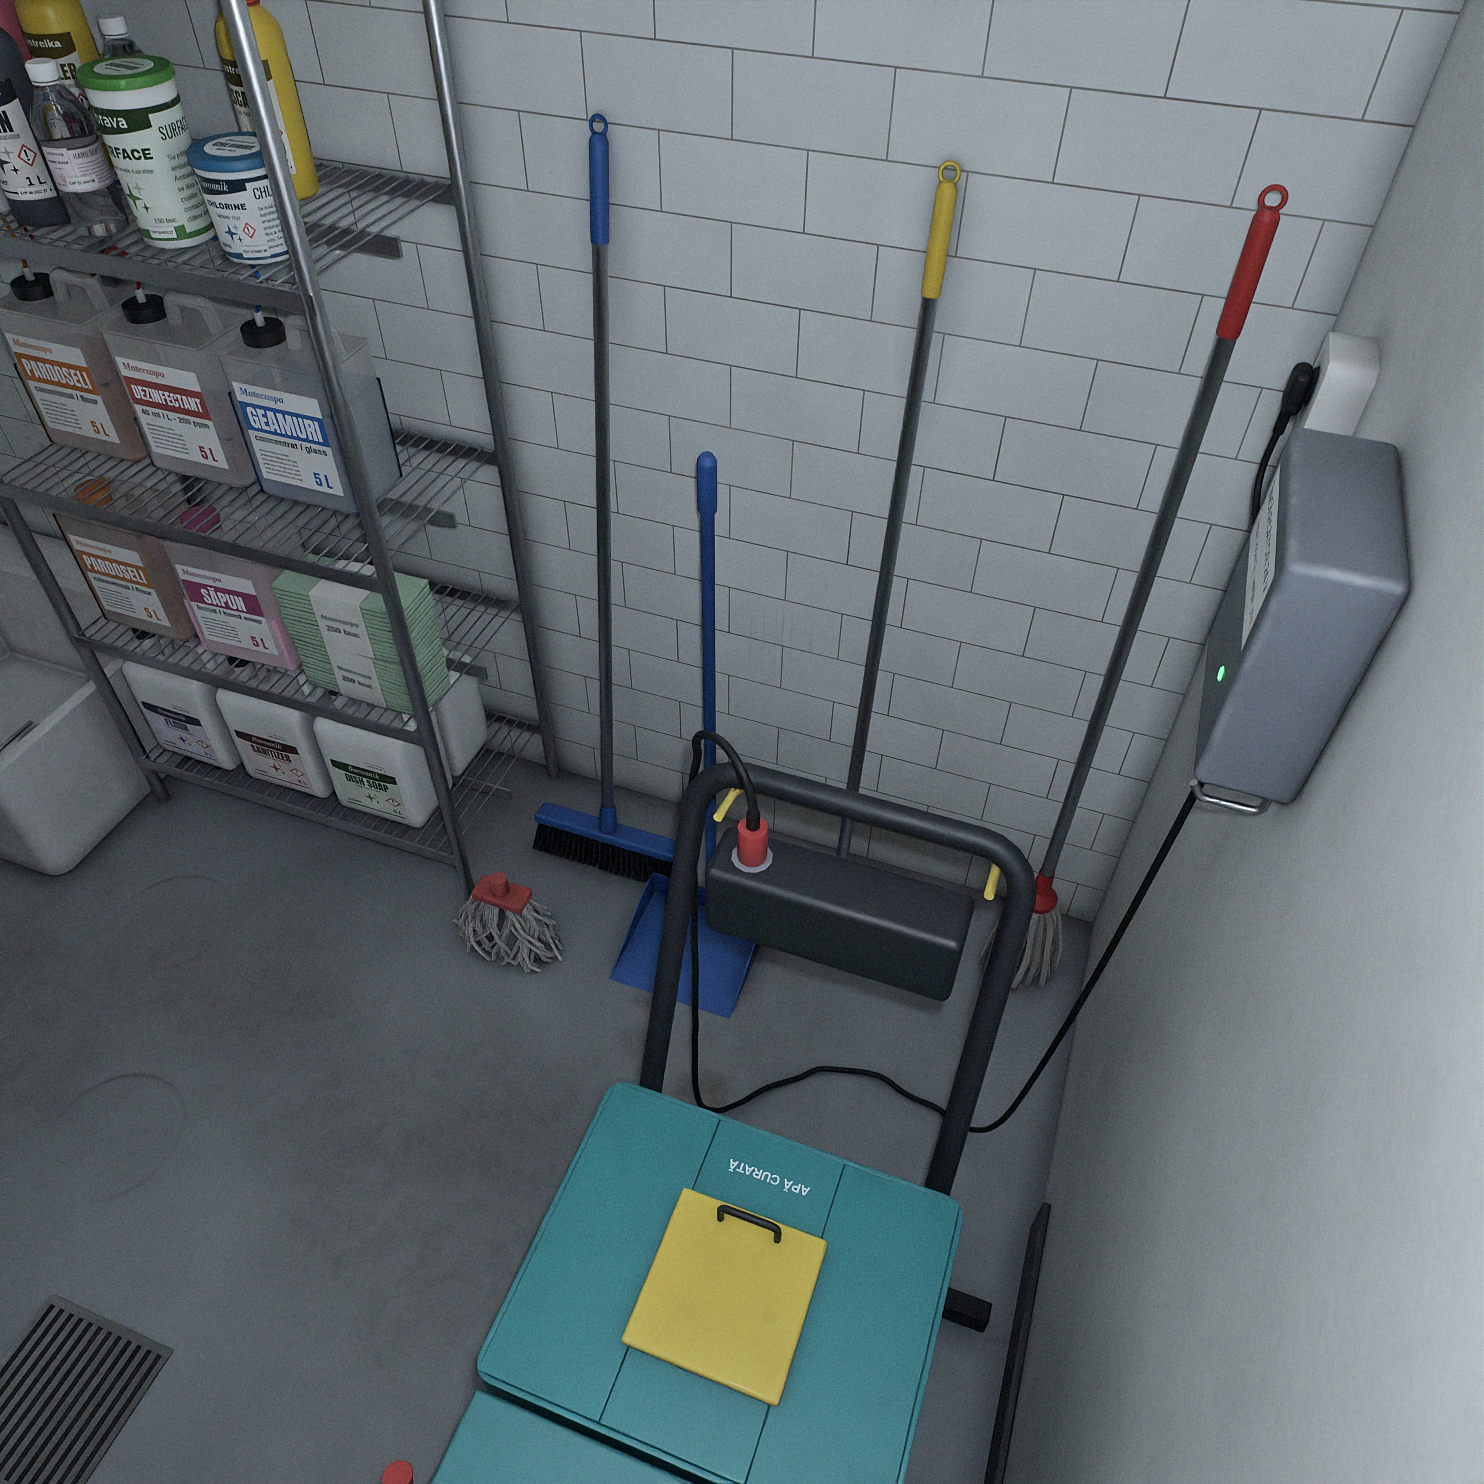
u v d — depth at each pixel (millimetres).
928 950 1052
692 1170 1168
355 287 1753
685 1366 1028
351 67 1511
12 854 2190
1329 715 822
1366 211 1217
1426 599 711
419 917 2143
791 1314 1059
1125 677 1740
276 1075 1911
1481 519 652
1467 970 513
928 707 1926
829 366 1561
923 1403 1572
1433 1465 429
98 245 1855
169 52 1591
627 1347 1049
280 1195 1767
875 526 1714
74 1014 1989
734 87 1358
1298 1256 626
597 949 2097
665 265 1545
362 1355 1607
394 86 1508
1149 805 1782
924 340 1442
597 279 1543
